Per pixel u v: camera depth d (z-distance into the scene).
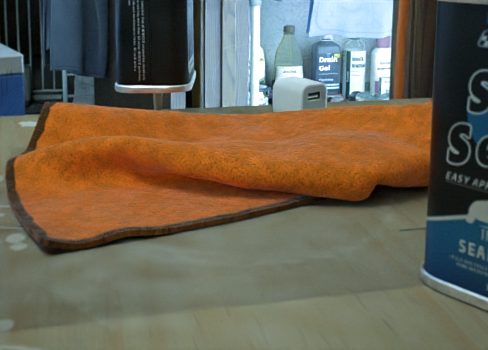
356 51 2.170
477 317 0.245
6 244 0.300
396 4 0.681
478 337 0.233
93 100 3.156
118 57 0.448
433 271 0.264
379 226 0.334
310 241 0.306
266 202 0.343
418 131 0.376
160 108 0.482
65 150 0.361
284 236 0.321
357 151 0.357
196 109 0.546
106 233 0.301
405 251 0.297
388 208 0.346
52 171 0.359
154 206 0.335
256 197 0.350
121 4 0.441
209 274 0.283
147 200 0.343
